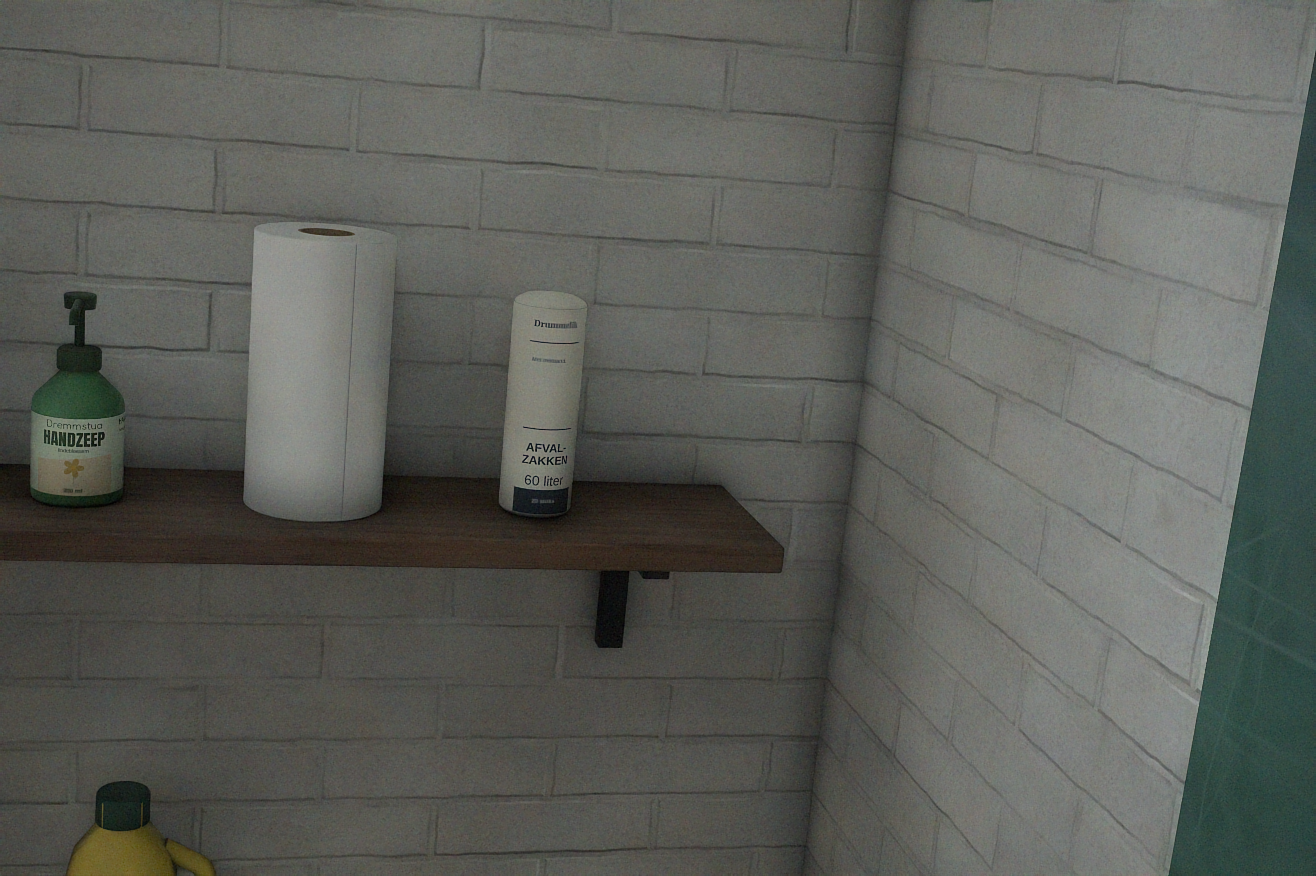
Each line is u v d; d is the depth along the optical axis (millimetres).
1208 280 1109
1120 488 1207
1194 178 1129
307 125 1503
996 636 1386
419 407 1589
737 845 1782
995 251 1412
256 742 1632
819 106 1607
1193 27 1136
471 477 1617
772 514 1699
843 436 1696
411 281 1558
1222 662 177
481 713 1678
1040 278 1333
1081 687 1250
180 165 1487
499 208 1561
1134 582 1184
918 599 1539
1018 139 1378
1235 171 1084
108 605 1566
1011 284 1381
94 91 1456
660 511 1563
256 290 1411
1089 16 1272
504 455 1508
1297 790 165
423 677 1655
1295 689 165
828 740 1746
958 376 1473
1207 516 1101
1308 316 165
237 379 1543
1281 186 1037
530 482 1495
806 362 1668
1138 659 1176
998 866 1369
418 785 1681
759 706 1748
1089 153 1265
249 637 1605
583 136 1562
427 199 1543
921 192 1563
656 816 1751
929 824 1500
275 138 1500
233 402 1547
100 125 1463
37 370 1501
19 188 1461
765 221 1623
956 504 1468
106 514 1397
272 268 1390
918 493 1547
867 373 1676
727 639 1721
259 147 1498
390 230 1543
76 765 1596
